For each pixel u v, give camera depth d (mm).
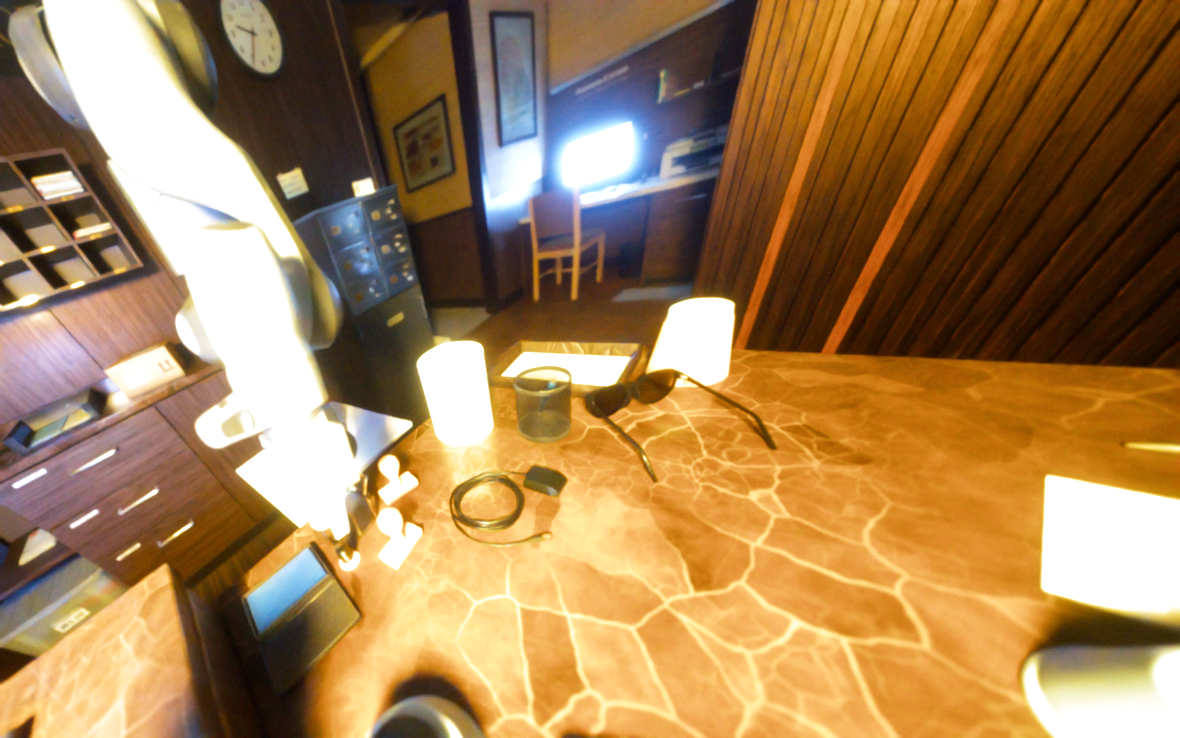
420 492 496
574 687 264
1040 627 216
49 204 1028
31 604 1251
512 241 3130
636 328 2212
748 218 1077
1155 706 161
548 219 2769
